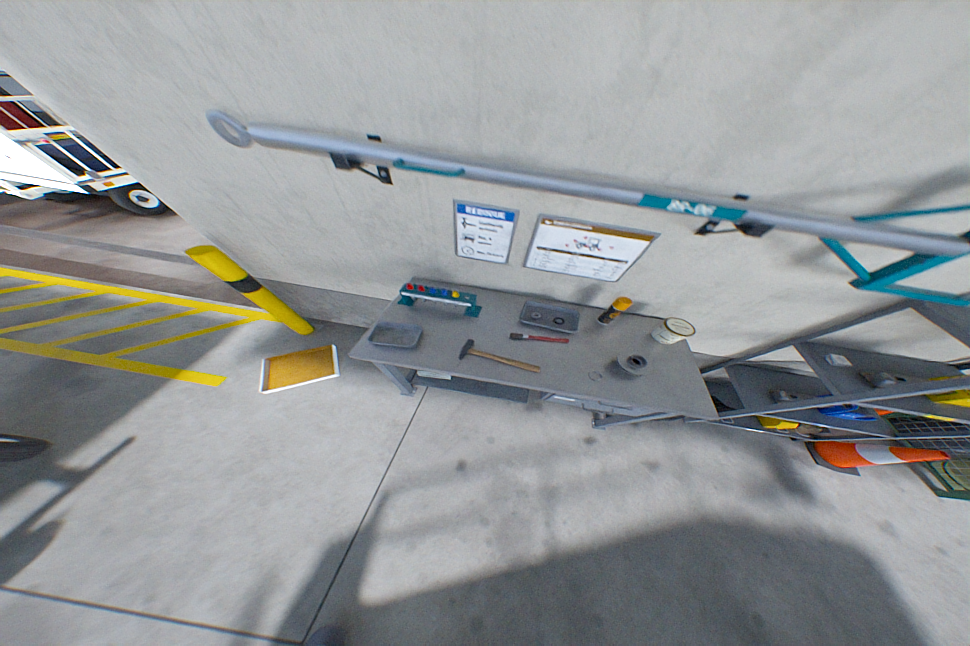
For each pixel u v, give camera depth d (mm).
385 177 808
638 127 595
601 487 1375
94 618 903
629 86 536
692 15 443
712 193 700
